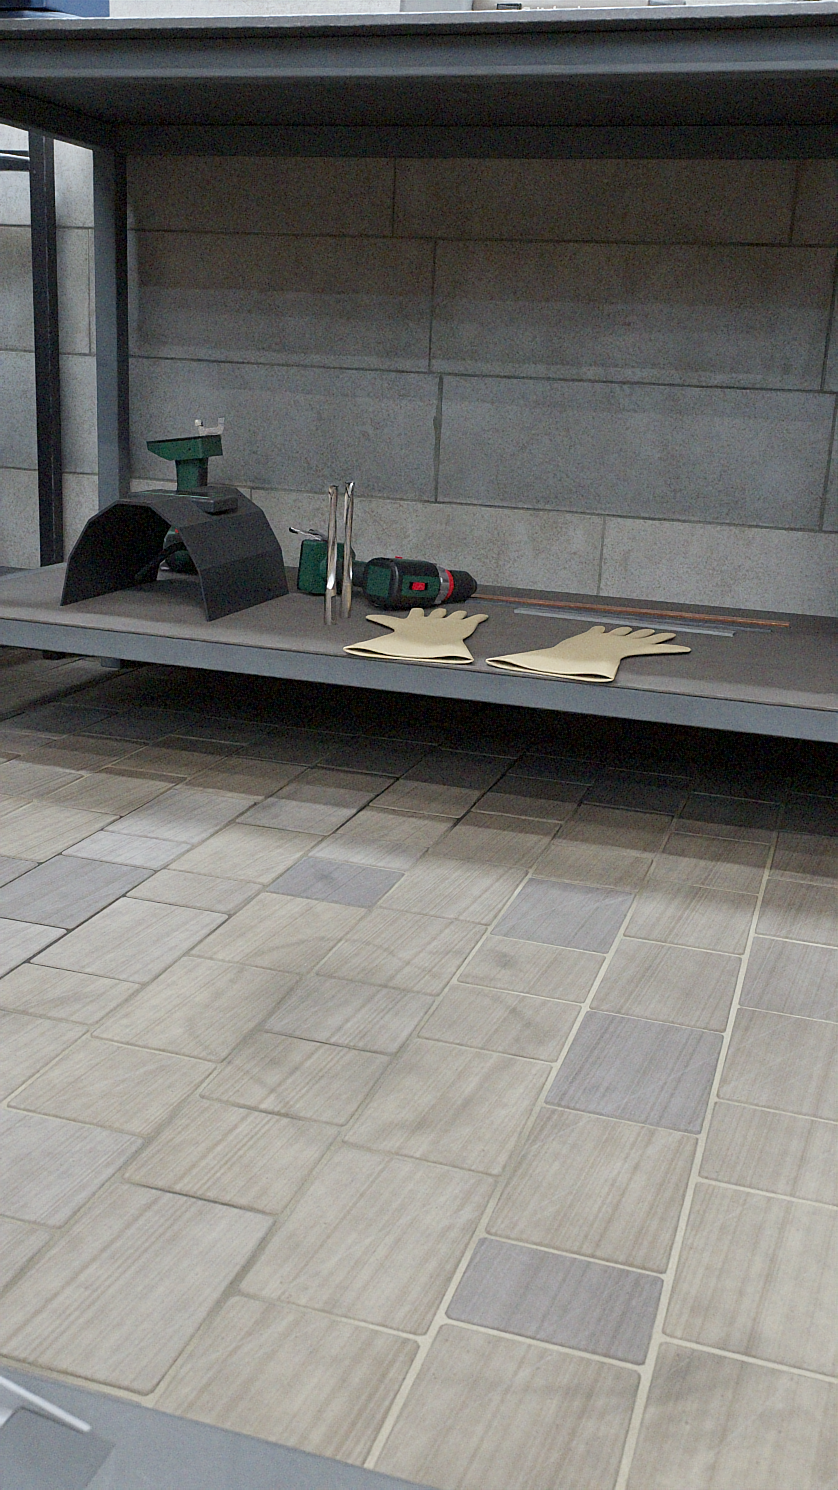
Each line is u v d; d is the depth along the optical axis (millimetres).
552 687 1649
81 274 2412
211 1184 975
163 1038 1174
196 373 2391
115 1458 585
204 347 2375
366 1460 744
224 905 1459
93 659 2558
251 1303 856
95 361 2441
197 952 1344
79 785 1832
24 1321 833
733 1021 1260
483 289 2215
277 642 1762
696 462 2180
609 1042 1204
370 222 2242
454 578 2072
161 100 2020
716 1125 1083
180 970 1303
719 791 1940
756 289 2096
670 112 1918
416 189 2209
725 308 2115
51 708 2203
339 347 2306
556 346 2201
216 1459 587
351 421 2330
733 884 1590
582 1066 1161
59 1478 571
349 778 1919
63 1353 808
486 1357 821
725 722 1598
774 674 1714
